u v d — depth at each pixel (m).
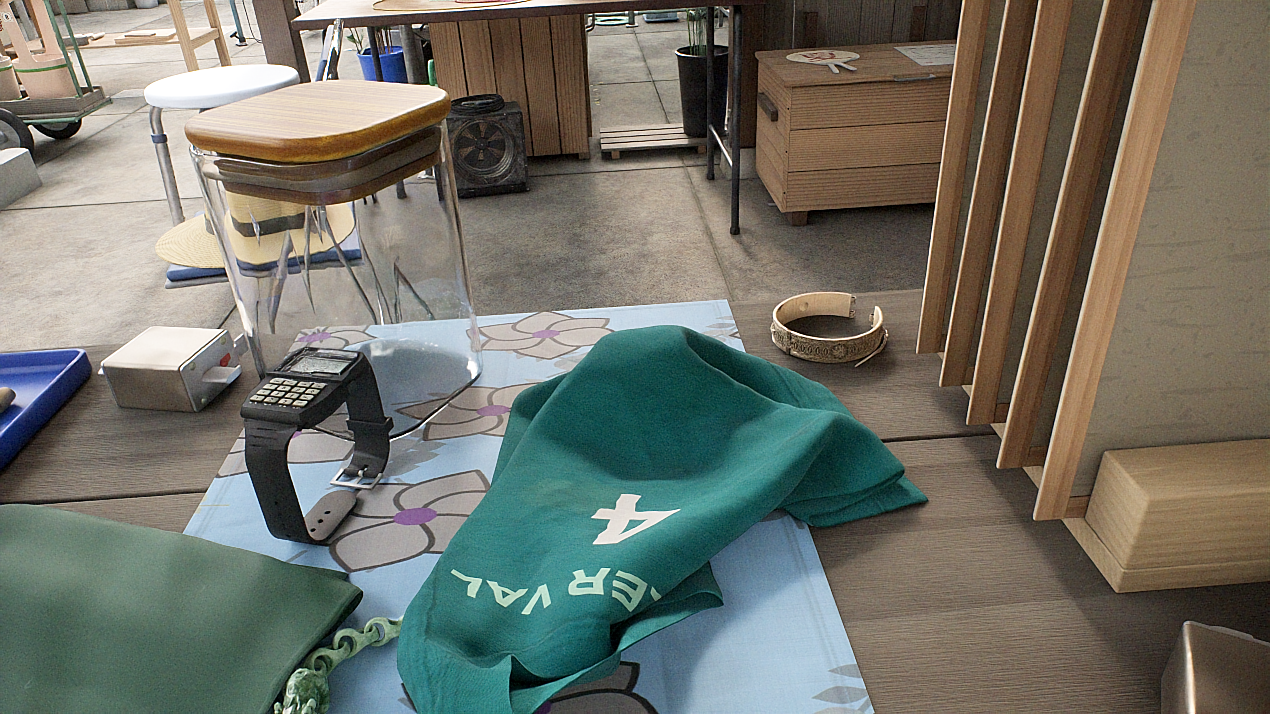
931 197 2.727
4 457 0.429
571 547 0.335
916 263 2.474
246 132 0.364
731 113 3.101
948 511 0.370
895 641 0.311
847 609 0.325
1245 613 0.315
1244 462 0.317
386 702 0.298
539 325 0.536
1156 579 0.323
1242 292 0.300
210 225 1.652
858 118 2.584
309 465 0.420
